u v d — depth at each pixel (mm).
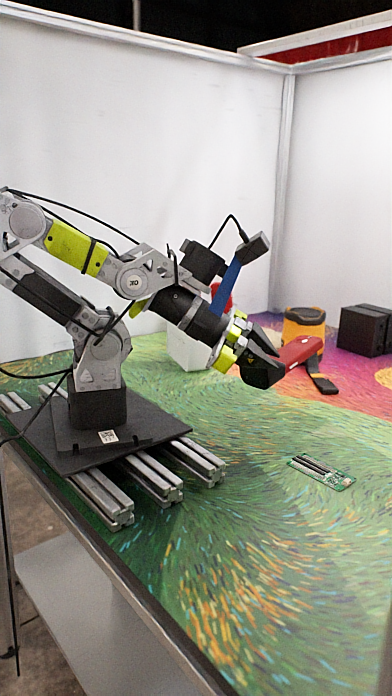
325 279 1408
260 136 1368
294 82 1359
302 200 1412
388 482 699
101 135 1095
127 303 1253
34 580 1146
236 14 11580
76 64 1023
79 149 1071
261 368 756
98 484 633
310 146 1360
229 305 1317
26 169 1013
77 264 654
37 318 1107
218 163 1306
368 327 1161
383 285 1266
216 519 614
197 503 642
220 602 497
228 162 1320
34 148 1016
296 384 1017
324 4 11282
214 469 667
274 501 650
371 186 1246
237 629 469
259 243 667
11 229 613
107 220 1157
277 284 1532
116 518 583
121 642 1003
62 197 1077
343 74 1258
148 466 674
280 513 628
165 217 1244
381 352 1191
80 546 1250
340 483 690
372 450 779
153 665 959
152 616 541
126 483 679
